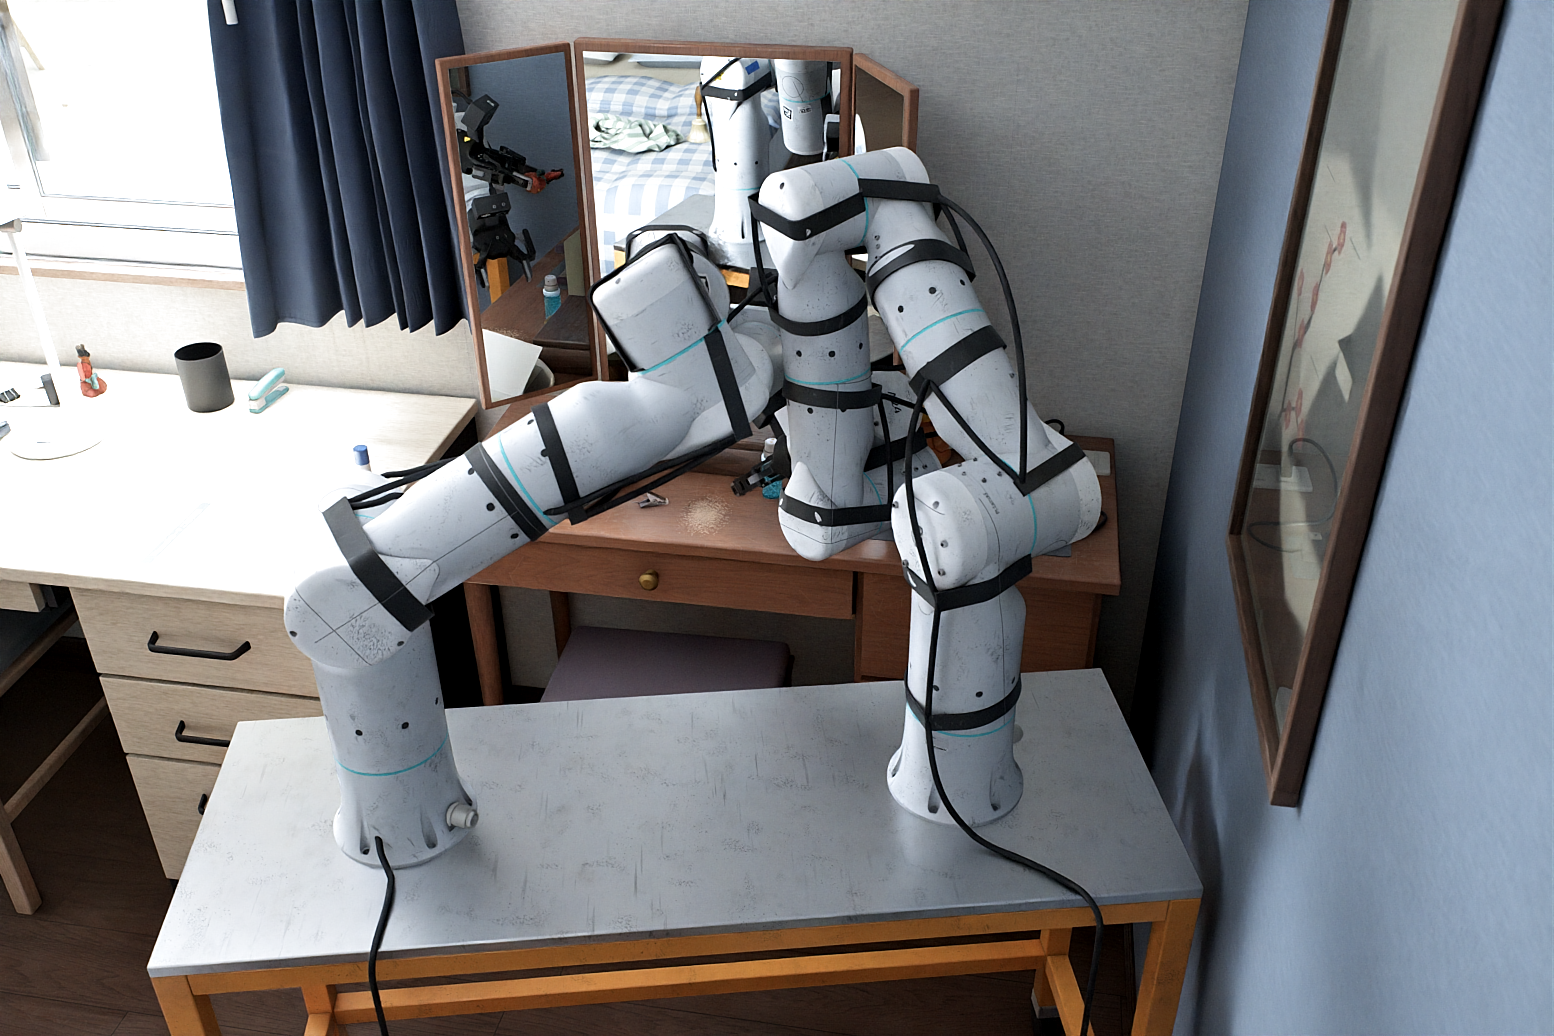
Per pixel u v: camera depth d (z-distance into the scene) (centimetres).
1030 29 202.2
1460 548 85.8
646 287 127.3
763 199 154.9
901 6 203.5
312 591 127.7
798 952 234.2
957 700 151.2
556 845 156.3
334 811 161.0
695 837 157.3
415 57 212.8
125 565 203.9
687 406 130.7
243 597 198.9
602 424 128.5
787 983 205.6
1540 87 79.4
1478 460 84.0
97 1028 221.6
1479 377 85.2
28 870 239.3
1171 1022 162.4
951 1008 224.5
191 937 145.3
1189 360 223.9
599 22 212.2
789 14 206.8
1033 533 142.7
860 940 150.3
